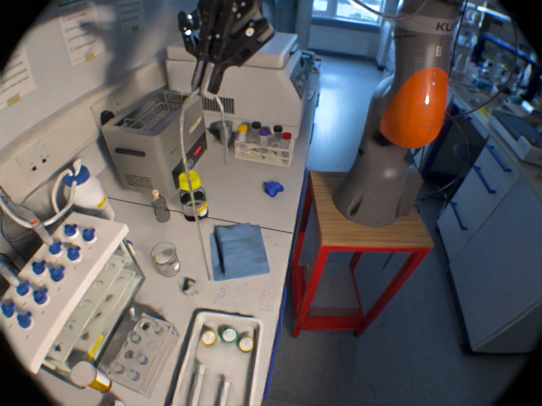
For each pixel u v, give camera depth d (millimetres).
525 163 1129
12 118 524
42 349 302
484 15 2450
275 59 856
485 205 1378
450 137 2148
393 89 605
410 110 581
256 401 433
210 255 656
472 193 1520
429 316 1478
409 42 535
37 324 321
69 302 354
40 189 648
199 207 694
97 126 751
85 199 609
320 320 1294
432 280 1664
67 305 350
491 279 1221
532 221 1015
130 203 771
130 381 389
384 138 759
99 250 424
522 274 1018
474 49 2695
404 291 1599
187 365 458
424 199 2255
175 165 750
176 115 721
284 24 4010
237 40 272
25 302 341
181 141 298
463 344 1313
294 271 1511
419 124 587
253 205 797
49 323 325
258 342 494
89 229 455
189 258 645
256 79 912
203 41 286
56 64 613
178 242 678
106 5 720
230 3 264
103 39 753
